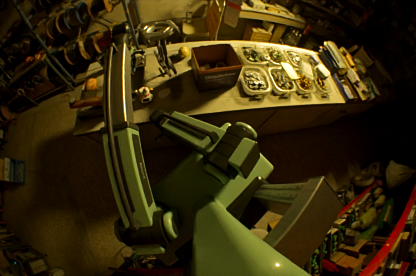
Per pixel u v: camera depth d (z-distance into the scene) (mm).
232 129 427
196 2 1420
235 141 402
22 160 1159
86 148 1432
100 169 1384
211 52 810
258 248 81
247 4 1317
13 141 1193
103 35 1252
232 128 430
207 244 138
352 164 1682
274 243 200
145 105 804
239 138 406
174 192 512
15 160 1018
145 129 945
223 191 529
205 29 1542
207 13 1617
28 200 990
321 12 1336
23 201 944
